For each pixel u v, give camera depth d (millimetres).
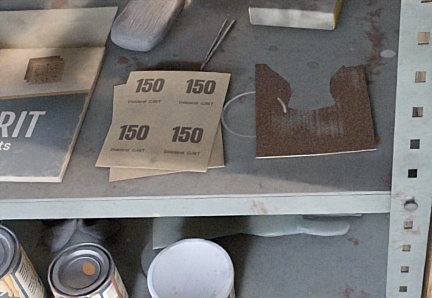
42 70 860
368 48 815
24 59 879
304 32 849
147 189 725
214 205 719
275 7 847
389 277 778
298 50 830
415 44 547
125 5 935
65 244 1120
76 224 1114
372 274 1027
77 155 770
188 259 1001
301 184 701
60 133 785
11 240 1002
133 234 1134
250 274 1056
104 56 869
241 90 800
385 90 768
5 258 991
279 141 739
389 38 821
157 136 764
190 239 1022
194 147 747
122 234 1137
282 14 846
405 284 786
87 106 817
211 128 763
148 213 738
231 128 764
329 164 712
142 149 755
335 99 770
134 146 760
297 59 820
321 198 696
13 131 798
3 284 967
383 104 755
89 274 983
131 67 852
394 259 753
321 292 1020
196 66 837
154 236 1094
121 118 792
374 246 1057
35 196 740
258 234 1073
